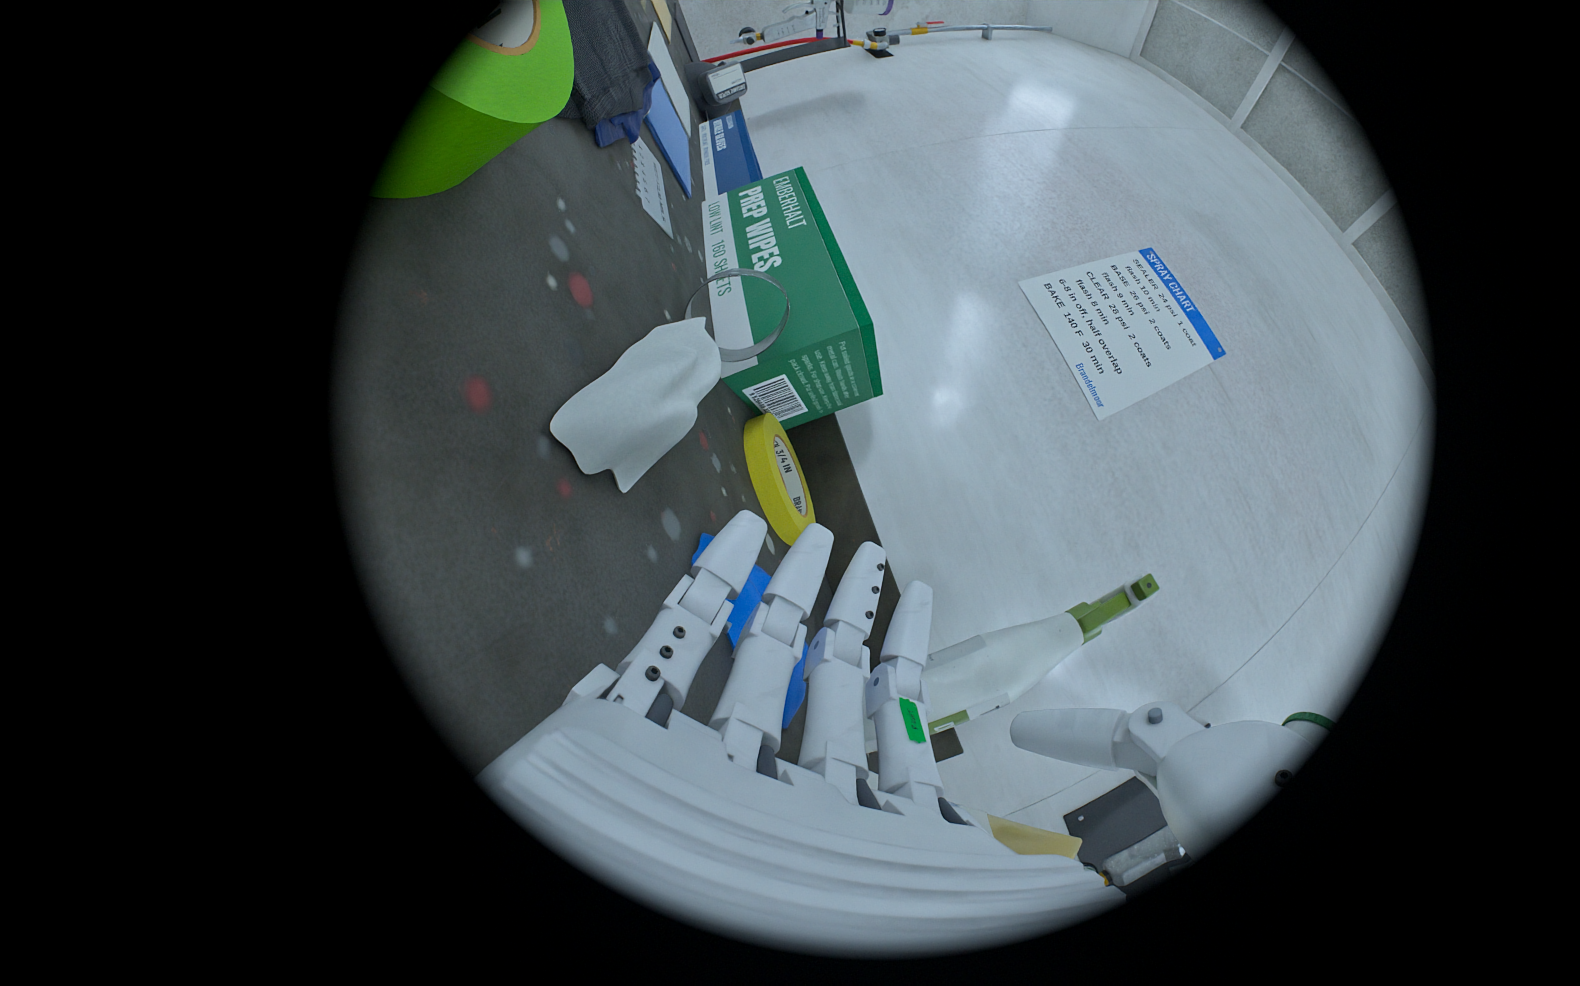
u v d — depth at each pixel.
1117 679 0.333
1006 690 0.210
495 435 0.066
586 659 0.068
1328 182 0.542
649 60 0.165
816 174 0.657
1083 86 0.817
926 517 0.424
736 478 0.243
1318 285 0.529
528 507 0.071
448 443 0.051
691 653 0.059
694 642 0.062
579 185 0.128
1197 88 0.796
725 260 0.336
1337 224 0.568
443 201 0.053
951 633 0.374
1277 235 0.585
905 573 0.402
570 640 0.066
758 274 0.239
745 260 0.333
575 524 0.087
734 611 0.145
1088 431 0.449
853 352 0.322
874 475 0.445
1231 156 0.707
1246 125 0.708
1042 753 0.061
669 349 0.143
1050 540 0.404
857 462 0.452
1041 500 0.422
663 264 0.223
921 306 0.527
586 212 0.133
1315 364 0.459
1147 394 0.460
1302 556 0.347
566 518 0.084
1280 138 0.622
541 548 0.070
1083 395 0.467
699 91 0.482
